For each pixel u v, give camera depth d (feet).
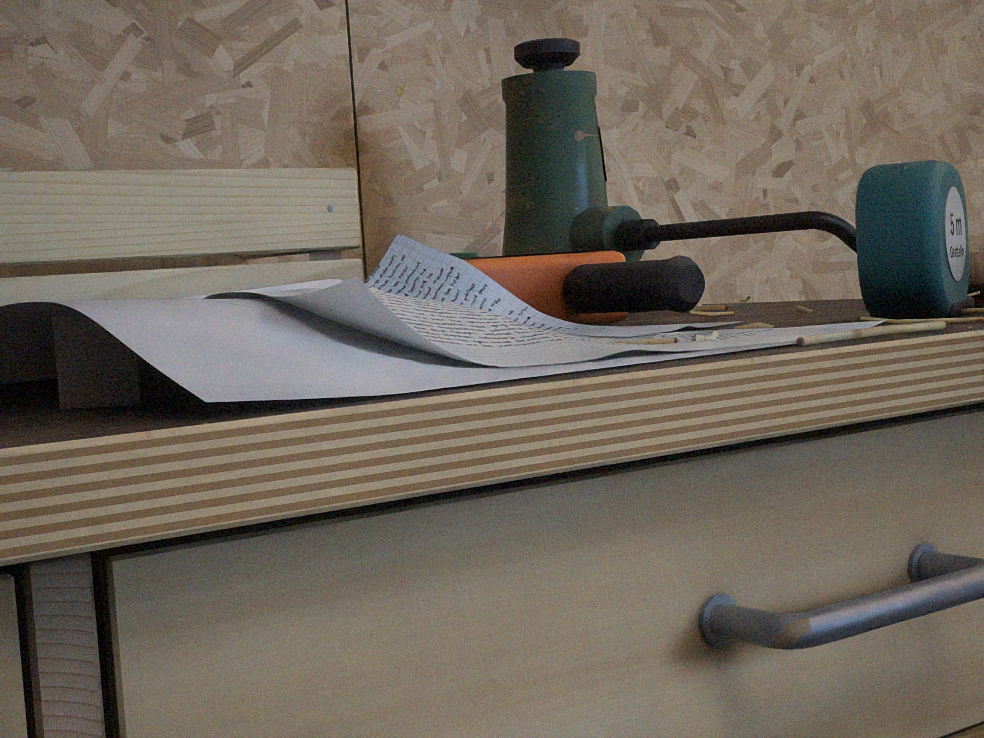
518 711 1.555
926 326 1.886
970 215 5.241
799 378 1.686
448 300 2.708
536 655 1.568
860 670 1.866
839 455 1.840
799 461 1.798
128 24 3.431
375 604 1.452
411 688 1.477
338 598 1.428
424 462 1.393
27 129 3.297
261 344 1.519
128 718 1.306
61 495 1.191
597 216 3.354
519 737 1.556
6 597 1.243
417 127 3.893
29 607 1.263
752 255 4.615
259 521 1.297
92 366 1.527
